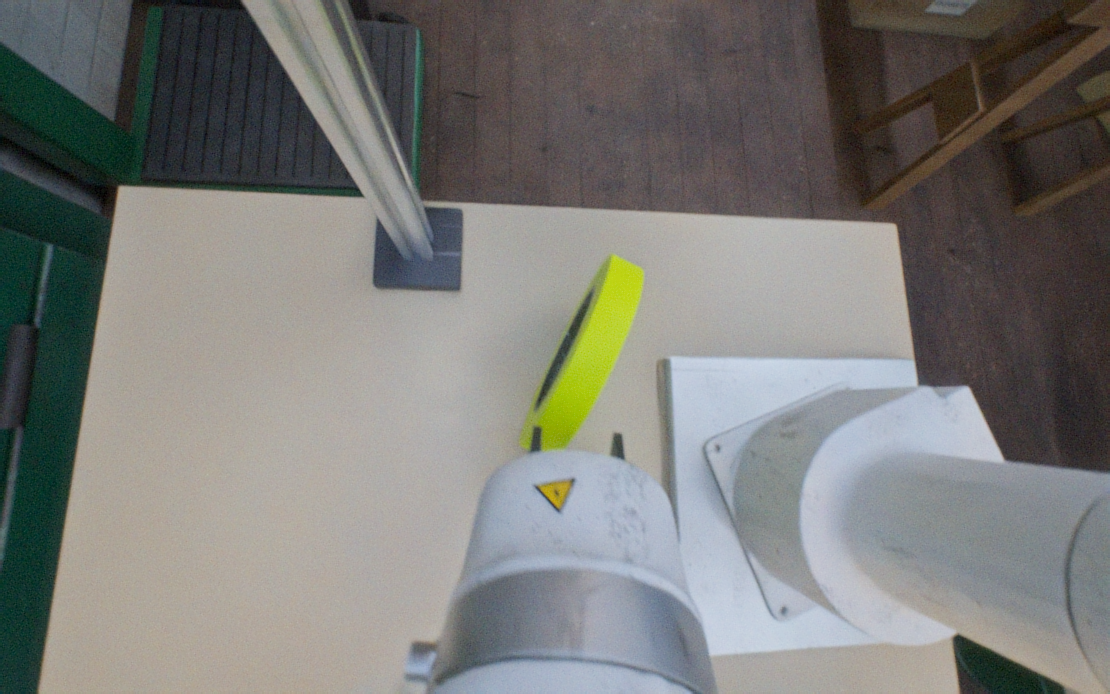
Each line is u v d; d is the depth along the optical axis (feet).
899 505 0.684
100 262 1.394
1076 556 0.473
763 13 4.666
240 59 3.520
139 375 0.945
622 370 1.074
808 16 4.732
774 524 0.852
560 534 0.438
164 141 3.348
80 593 0.872
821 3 4.781
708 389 1.055
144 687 0.860
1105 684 0.456
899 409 0.837
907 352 1.175
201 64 3.476
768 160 4.390
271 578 0.915
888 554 0.686
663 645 0.335
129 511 0.903
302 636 0.905
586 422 1.044
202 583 0.899
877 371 1.116
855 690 1.021
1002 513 0.556
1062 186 4.255
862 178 4.489
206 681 0.874
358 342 1.010
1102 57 5.154
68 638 0.858
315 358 0.994
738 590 0.990
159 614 0.882
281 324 0.996
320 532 0.940
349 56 0.442
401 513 0.964
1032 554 0.509
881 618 0.770
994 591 0.540
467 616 0.369
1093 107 4.035
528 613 0.341
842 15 4.790
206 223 1.011
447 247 1.030
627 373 1.075
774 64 4.580
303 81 0.456
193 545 0.908
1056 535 0.497
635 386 1.072
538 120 4.157
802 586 0.833
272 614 0.905
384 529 0.955
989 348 4.355
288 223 1.033
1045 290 4.542
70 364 1.295
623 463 0.539
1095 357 4.487
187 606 0.890
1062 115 4.256
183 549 0.904
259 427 0.957
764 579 0.984
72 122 2.874
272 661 0.892
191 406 0.948
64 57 3.260
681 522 0.998
